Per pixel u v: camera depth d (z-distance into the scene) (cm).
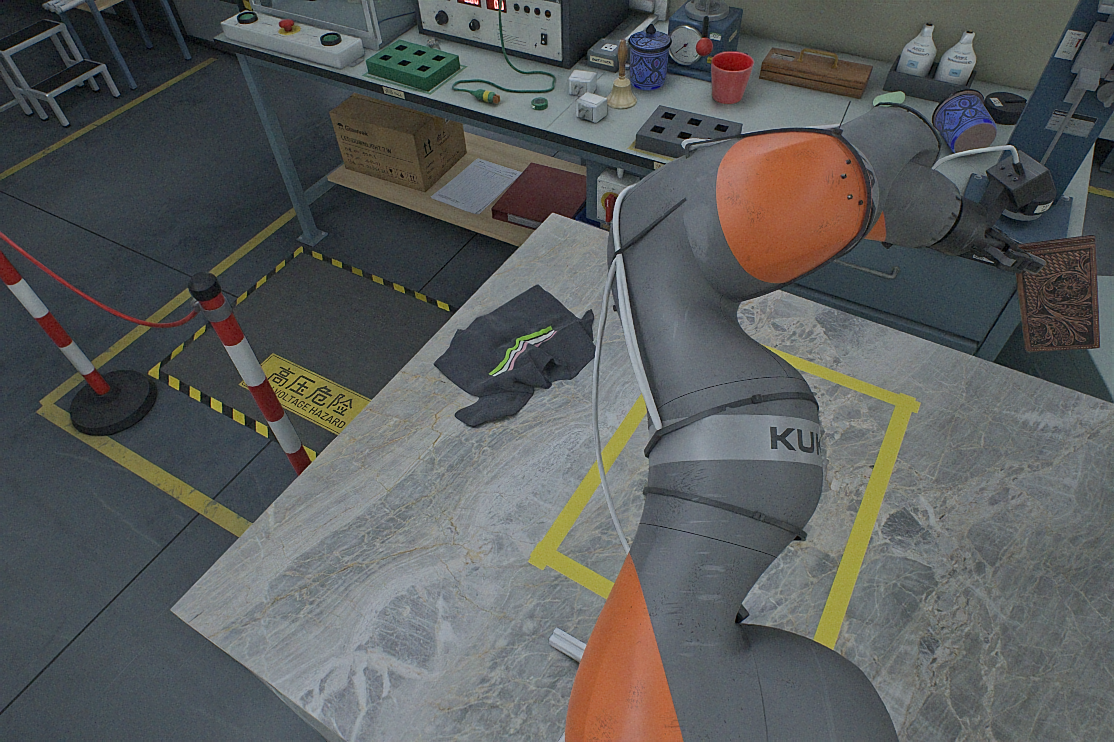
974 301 154.2
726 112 180.7
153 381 234.0
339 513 110.3
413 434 119.8
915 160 83.4
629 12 221.5
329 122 338.7
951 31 182.7
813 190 52.7
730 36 187.8
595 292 141.3
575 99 187.5
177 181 310.1
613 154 172.9
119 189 307.4
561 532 106.9
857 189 54.4
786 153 53.2
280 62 211.3
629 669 48.5
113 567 190.7
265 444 215.8
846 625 96.5
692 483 51.5
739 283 57.9
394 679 93.7
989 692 90.3
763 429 51.0
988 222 94.1
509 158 277.8
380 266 268.5
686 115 173.1
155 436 219.1
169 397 229.3
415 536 107.3
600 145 173.1
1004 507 107.4
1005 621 96.1
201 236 284.0
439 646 96.4
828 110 179.8
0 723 165.6
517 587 101.5
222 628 98.9
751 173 53.7
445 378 127.7
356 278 263.6
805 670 48.4
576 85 185.9
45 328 198.3
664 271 58.9
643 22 212.8
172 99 358.2
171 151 326.2
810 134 55.0
